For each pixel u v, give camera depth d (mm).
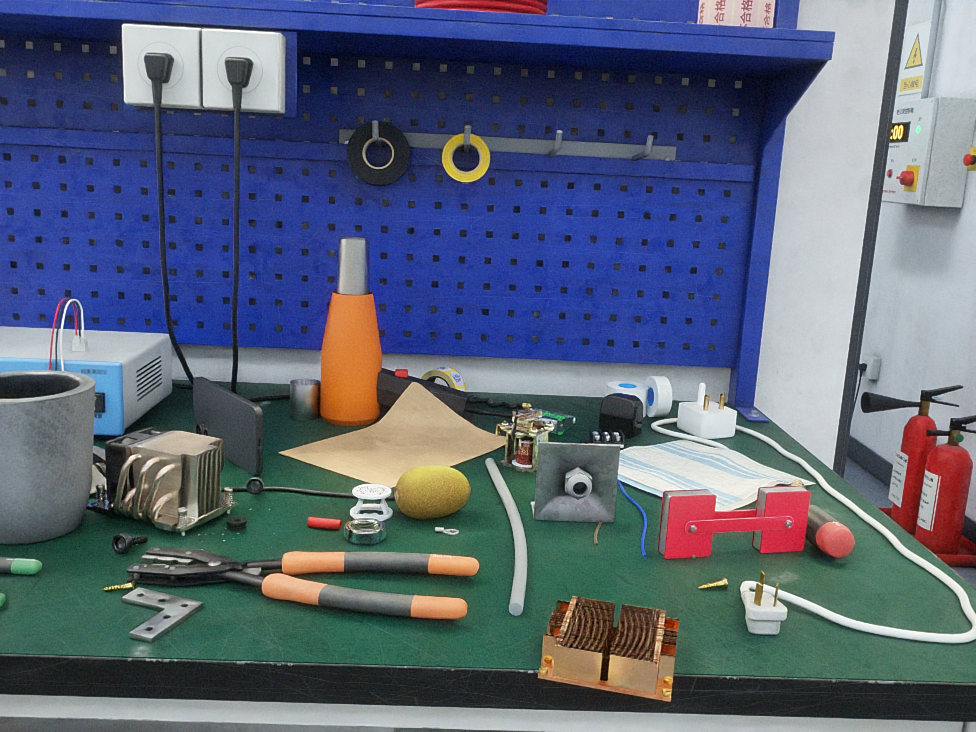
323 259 1347
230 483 973
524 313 1372
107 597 714
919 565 853
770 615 699
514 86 1304
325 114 1304
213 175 1317
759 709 652
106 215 1325
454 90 1302
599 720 688
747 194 1345
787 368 1449
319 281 1353
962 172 3133
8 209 1364
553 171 1323
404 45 1145
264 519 882
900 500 3089
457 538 861
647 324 1381
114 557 784
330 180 1323
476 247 1349
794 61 1107
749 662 667
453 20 1058
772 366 1447
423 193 1331
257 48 1024
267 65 1028
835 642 702
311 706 679
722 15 1128
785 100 1218
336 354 1184
